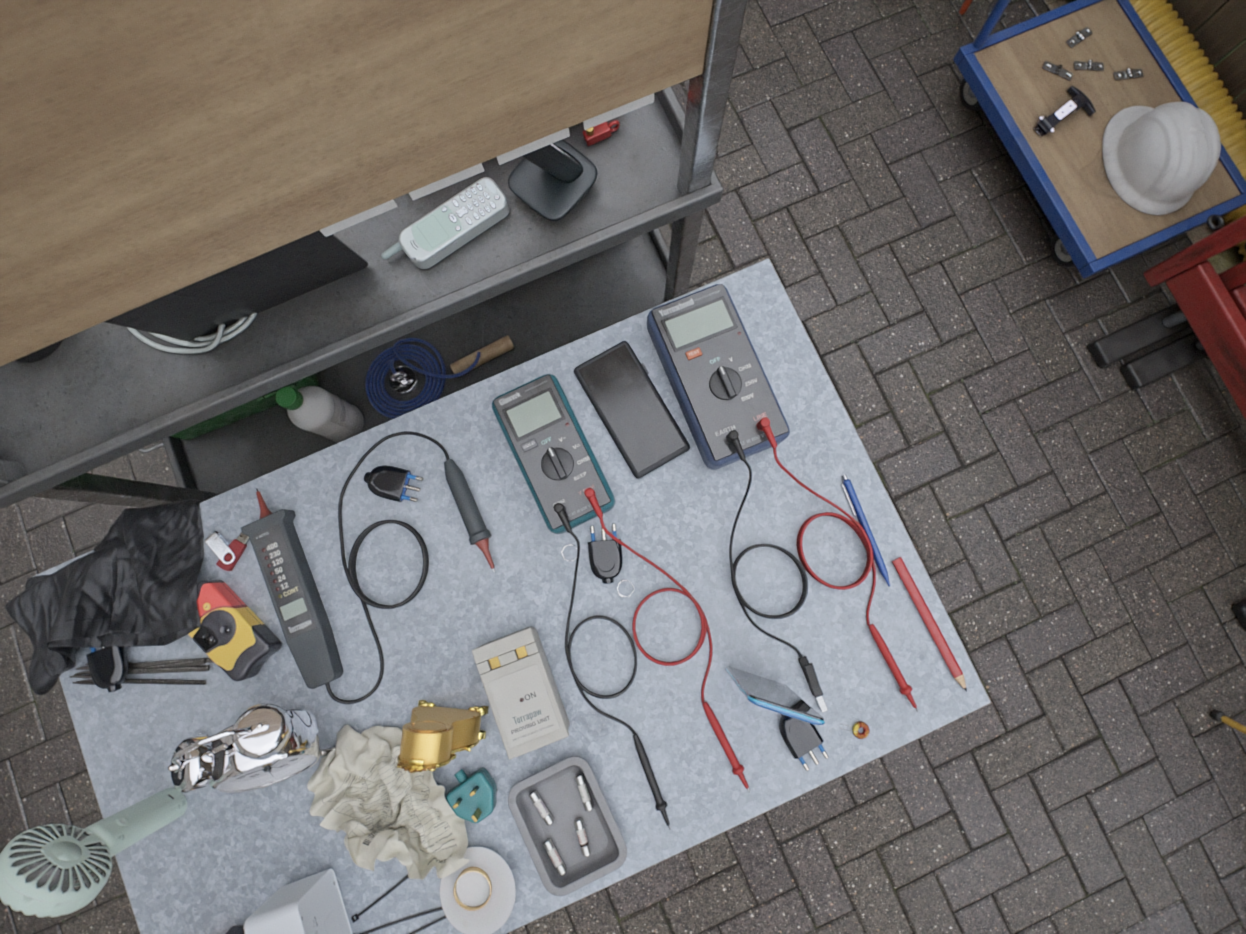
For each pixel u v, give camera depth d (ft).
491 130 1.700
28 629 2.470
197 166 1.408
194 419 2.377
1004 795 4.856
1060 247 5.302
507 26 1.412
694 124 2.080
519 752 2.294
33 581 2.511
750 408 2.421
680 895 4.765
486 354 3.559
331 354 2.368
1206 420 5.262
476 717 2.313
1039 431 5.266
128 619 2.473
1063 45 5.176
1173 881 4.764
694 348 2.455
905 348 5.360
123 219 1.454
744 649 2.475
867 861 4.796
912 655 2.468
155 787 2.412
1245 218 4.306
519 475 2.575
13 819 4.864
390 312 2.470
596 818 2.378
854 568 2.516
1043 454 5.233
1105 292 5.424
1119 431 5.254
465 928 2.282
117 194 1.385
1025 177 5.109
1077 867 4.775
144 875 2.367
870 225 5.516
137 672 2.442
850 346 5.366
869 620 2.479
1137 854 4.788
